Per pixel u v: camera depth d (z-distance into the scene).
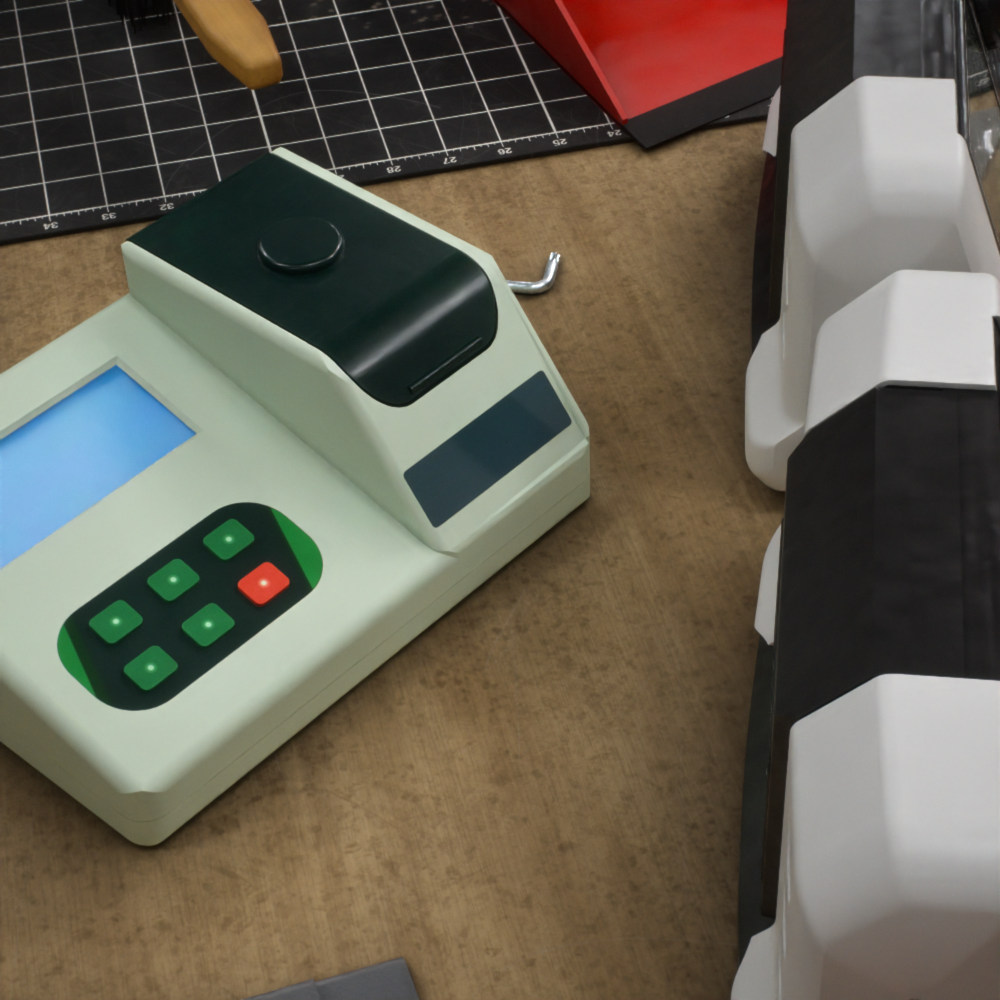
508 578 0.853
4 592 0.782
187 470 0.824
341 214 0.865
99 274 0.996
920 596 0.632
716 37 1.105
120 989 0.726
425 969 0.728
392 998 0.715
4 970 0.733
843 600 0.643
